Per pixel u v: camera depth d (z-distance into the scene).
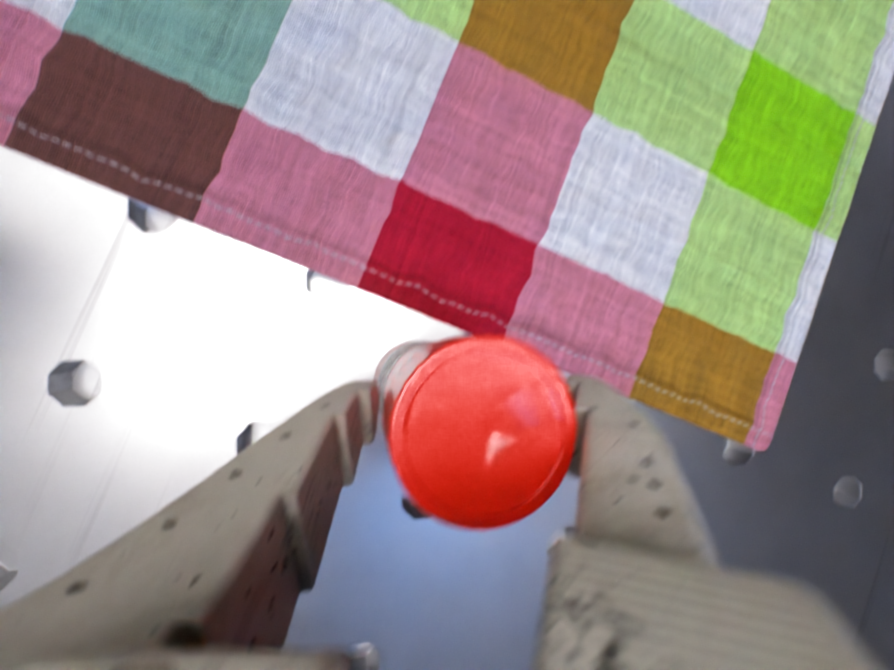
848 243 0.185
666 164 0.168
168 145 0.136
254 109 0.141
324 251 0.145
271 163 0.142
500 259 0.156
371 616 0.148
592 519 0.055
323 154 0.145
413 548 0.151
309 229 0.144
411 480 0.072
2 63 0.128
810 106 0.180
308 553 0.066
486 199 0.155
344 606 0.146
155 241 0.136
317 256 0.144
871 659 0.186
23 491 0.130
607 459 0.066
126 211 0.135
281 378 0.143
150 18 0.136
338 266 0.146
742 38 0.174
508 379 0.075
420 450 0.073
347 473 0.085
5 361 0.129
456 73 0.153
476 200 0.154
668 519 0.055
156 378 0.136
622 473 0.063
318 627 0.145
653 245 0.167
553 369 0.076
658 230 0.167
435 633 0.152
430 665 0.152
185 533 0.054
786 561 0.178
